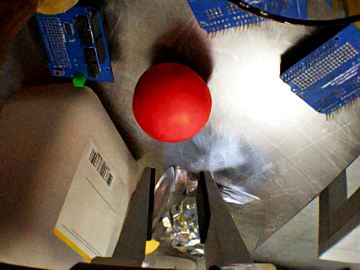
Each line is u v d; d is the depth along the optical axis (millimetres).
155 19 240
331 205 437
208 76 272
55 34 249
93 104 294
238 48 246
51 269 235
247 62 254
